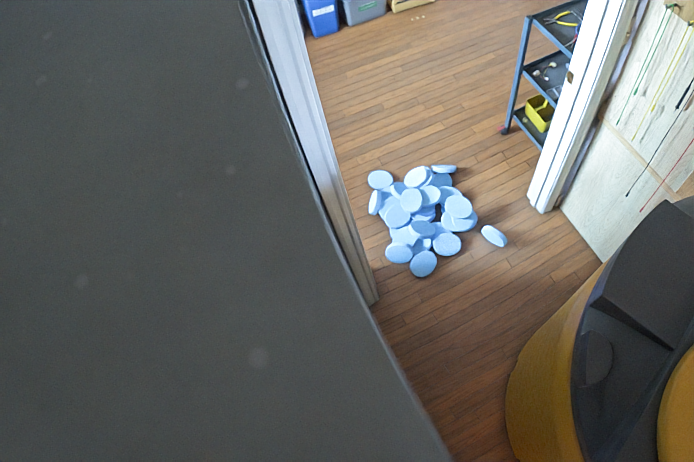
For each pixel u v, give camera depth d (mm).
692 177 1446
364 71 2949
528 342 1642
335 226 1241
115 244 232
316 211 257
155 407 170
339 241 1350
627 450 579
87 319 197
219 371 186
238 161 281
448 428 1474
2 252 221
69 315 198
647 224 911
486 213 2209
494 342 1739
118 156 280
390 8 3436
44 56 359
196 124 303
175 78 337
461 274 1979
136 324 198
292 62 799
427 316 1835
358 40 3172
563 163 1859
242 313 210
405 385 186
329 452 162
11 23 401
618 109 1571
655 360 719
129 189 261
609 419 676
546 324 1433
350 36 3204
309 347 199
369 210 2189
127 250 230
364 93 2809
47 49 367
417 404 179
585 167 1894
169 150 286
